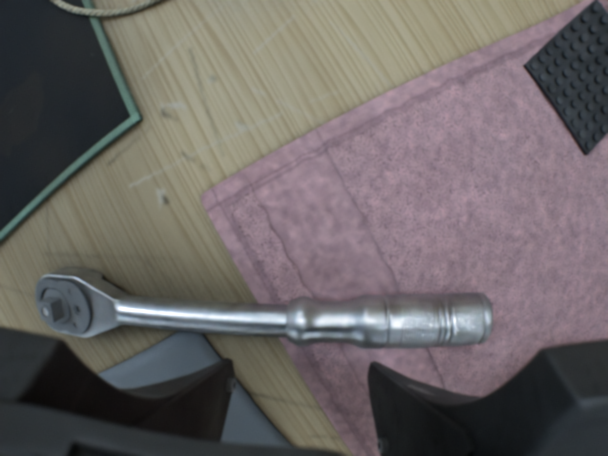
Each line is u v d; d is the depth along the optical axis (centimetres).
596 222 16.5
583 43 14.9
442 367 18.1
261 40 16.7
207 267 18.4
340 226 17.4
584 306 17.1
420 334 15.1
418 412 8.4
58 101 17.3
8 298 19.8
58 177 17.9
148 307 16.7
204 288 18.6
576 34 14.8
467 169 16.7
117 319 16.8
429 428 7.5
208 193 17.6
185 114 17.4
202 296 18.6
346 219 17.4
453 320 15.0
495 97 16.1
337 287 17.9
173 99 17.3
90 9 16.2
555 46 15.0
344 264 17.7
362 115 16.7
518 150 16.3
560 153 16.2
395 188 17.0
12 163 18.0
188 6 16.6
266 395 19.2
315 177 17.2
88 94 17.2
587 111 15.4
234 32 16.7
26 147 17.8
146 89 17.4
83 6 16.5
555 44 14.9
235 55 16.9
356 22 16.3
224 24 16.7
